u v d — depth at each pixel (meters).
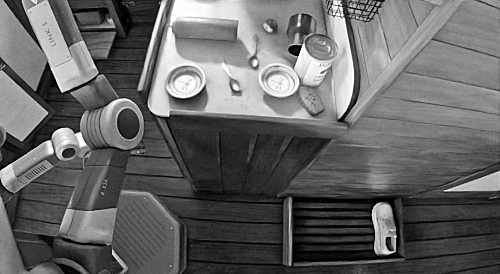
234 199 1.501
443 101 0.523
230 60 0.701
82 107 1.606
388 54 0.459
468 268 1.451
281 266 1.397
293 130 0.643
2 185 0.596
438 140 0.718
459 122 0.605
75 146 0.680
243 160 0.947
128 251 1.127
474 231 1.541
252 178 1.172
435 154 0.826
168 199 1.467
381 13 0.479
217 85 0.672
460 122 0.605
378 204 1.477
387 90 0.504
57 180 1.436
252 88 0.677
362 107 0.561
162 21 0.697
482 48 0.361
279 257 1.413
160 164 1.530
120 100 0.463
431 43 0.371
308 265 1.408
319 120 0.624
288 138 0.753
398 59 0.417
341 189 1.324
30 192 1.391
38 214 1.356
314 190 1.354
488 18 0.304
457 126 0.627
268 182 1.230
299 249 1.400
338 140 0.749
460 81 0.450
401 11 0.410
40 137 1.512
